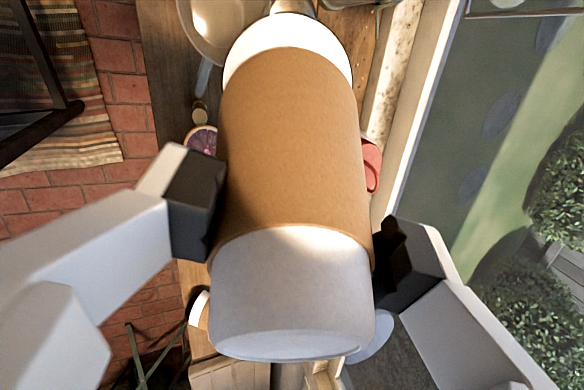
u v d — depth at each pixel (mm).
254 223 50
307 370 916
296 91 68
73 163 1020
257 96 70
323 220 50
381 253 68
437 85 425
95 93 944
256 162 58
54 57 862
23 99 883
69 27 841
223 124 77
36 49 742
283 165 56
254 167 58
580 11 138
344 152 64
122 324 1489
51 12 811
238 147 64
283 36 84
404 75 447
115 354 1576
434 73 401
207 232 55
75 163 1022
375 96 447
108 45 904
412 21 406
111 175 1102
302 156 57
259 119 65
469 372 51
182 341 1608
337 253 50
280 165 56
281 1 317
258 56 79
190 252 55
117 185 1129
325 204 52
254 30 91
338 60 91
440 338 56
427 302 58
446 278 55
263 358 70
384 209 521
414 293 60
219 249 57
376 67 439
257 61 78
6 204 1009
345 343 56
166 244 51
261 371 1316
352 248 53
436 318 57
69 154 1002
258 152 59
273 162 57
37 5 794
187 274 508
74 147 999
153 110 355
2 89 852
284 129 61
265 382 1384
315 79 73
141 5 301
